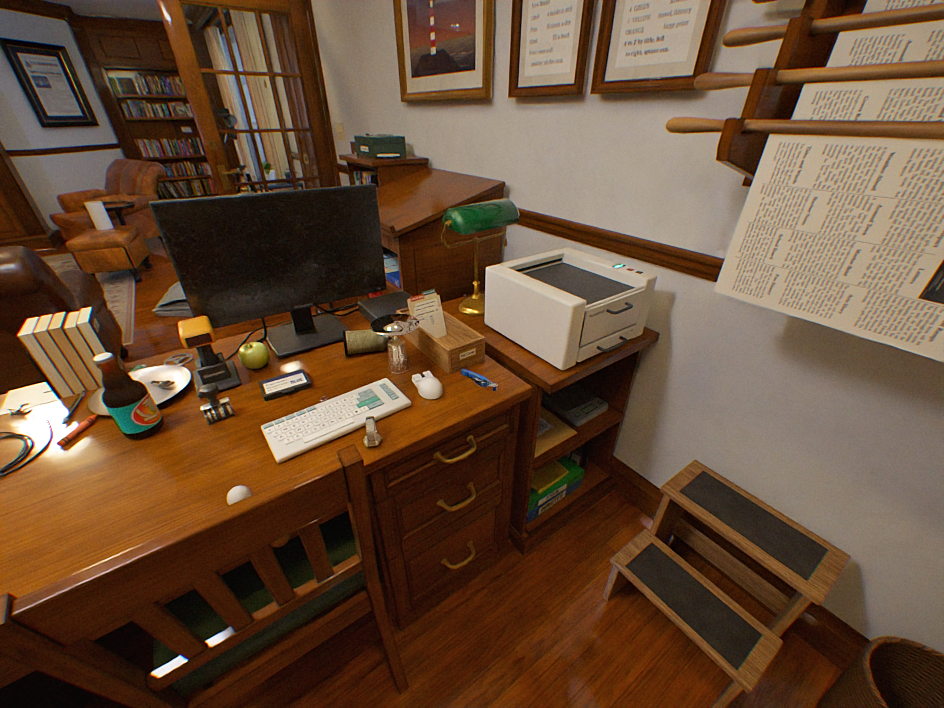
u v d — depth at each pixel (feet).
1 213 14.152
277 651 2.658
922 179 1.888
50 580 1.954
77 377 3.205
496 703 3.505
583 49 3.784
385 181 6.375
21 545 2.113
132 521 2.234
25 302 5.474
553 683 3.626
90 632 1.595
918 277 1.998
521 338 3.793
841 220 2.165
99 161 16.901
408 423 2.928
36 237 14.841
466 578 4.334
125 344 8.948
